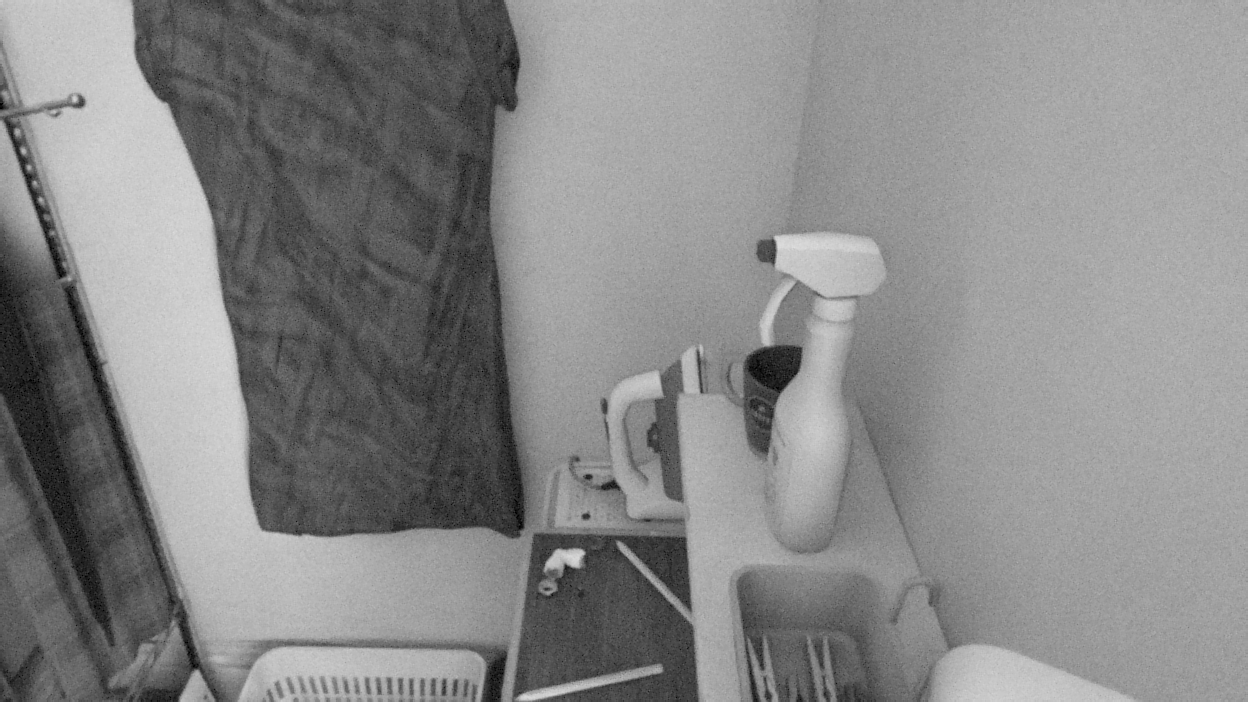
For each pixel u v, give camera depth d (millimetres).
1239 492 372
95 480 1343
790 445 708
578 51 1228
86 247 1387
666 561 1215
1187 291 408
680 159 1309
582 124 1282
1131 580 445
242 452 1600
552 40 1220
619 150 1302
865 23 960
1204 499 393
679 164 1313
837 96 1073
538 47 1225
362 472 1518
